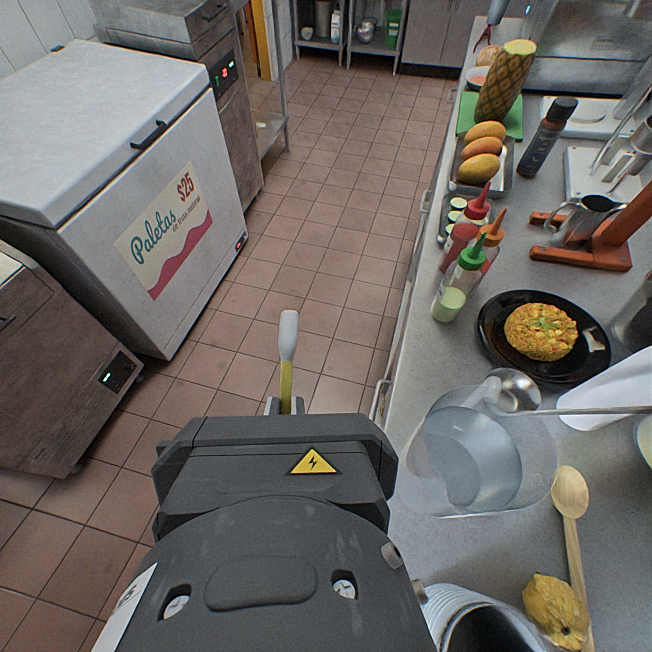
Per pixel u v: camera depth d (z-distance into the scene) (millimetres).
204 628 53
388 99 3153
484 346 601
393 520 466
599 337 611
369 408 1535
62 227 971
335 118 2973
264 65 3240
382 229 2203
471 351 616
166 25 1382
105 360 1309
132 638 57
